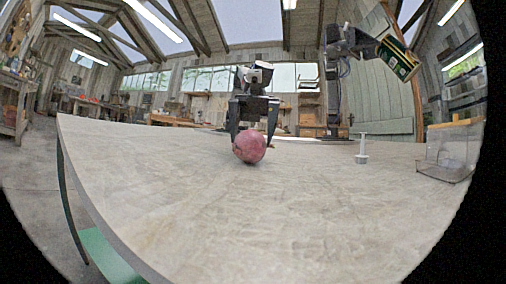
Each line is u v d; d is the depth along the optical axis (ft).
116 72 15.163
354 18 4.069
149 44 10.801
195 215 0.268
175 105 9.976
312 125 5.439
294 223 0.246
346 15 4.707
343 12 4.938
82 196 0.198
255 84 1.141
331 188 0.424
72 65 9.287
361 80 3.505
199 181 0.487
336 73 2.159
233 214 0.294
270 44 8.607
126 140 0.862
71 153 0.320
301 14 6.456
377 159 0.716
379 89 2.699
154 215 0.226
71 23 4.337
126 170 0.411
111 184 0.280
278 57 8.368
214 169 0.661
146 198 0.285
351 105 3.973
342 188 0.404
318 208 0.300
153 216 0.221
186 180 0.474
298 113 7.121
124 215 0.184
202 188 0.430
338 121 2.118
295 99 7.372
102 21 8.903
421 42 3.945
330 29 1.314
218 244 0.178
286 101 7.523
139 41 10.807
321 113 6.672
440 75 2.660
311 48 7.752
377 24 2.514
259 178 0.584
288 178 0.584
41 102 5.762
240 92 2.487
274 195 0.414
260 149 0.784
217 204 0.338
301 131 5.582
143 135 1.239
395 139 1.936
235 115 0.983
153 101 11.312
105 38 11.185
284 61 8.282
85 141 0.519
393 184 0.290
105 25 9.613
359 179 0.452
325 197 0.360
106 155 0.472
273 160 0.953
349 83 4.163
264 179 0.573
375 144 1.519
